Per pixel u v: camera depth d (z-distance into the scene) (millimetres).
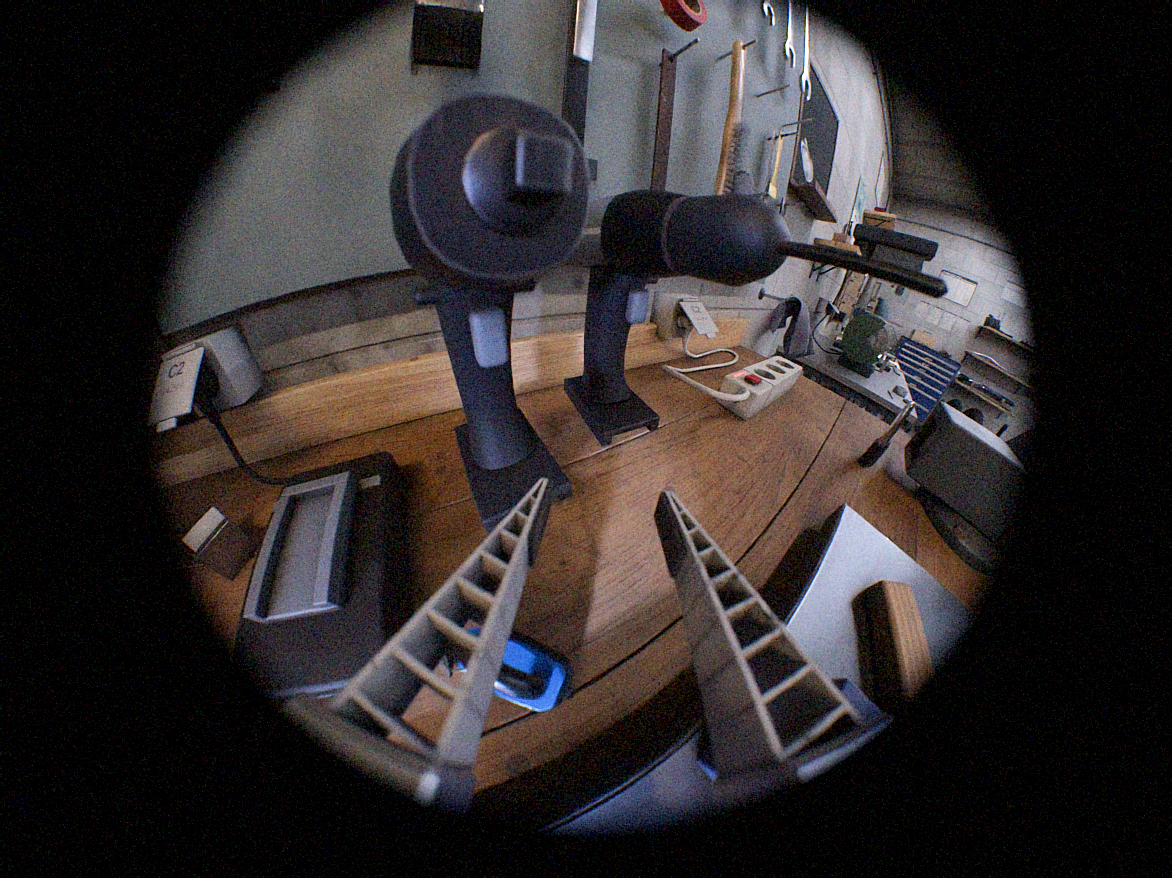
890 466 225
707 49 151
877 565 97
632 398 233
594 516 187
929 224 1136
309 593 66
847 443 271
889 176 899
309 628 56
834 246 559
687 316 342
